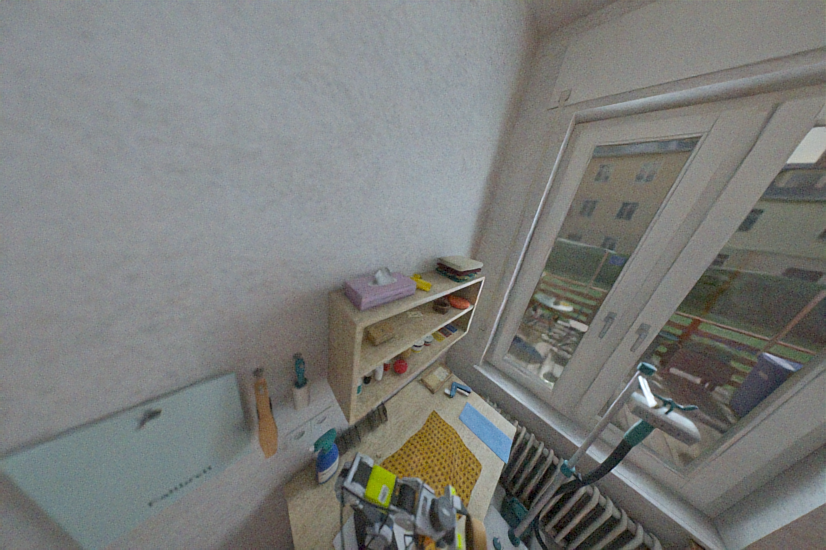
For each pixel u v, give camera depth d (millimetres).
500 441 977
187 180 314
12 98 209
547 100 951
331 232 522
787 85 591
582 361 1049
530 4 797
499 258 1220
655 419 549
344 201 518
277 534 814
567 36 871
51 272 259
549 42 920
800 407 635
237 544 671
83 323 291
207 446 469
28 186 230
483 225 1239
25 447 292
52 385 290
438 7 518
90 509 357
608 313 946
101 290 292
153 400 377
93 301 290
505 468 1244
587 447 700
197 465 468
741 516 728
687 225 766
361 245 608
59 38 215
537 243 1143
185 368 398
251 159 360
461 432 990
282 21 328
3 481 289
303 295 527
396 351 639
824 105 561
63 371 293
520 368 1321
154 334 348
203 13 273
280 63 344
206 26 278
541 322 3908
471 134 816
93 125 245
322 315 594
